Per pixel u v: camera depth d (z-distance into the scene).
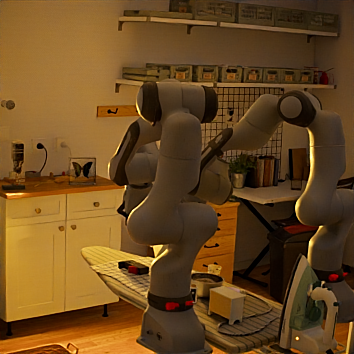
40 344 4.087
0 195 4.001
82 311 4.641
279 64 5.560
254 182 5.381
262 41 5.414
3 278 4.061
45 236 4.156
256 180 5.377
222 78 4.862
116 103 4.750
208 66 4.771
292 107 2.242
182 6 4.719
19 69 4.294
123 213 2.519
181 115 1.920
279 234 4.973
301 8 5.599
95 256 2.826
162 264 2.002
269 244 5.060
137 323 4.497
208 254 4.907
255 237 5.734
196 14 4.621
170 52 4.932
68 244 4.249
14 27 4.221
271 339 2.118
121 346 4.137
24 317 4.154
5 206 3.964
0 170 4.340
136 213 1.948
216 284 2.407
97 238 4.374
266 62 5.475
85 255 2.844
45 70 4.399
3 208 3.983
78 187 4.222
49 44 4.381
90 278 4.394
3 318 4.114
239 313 2.218
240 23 4.869
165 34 4.880
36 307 4.192
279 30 5.085
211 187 2.428
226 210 4.932
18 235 4.041
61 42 4.428
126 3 4.652
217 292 2.237
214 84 4.815
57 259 4.222
